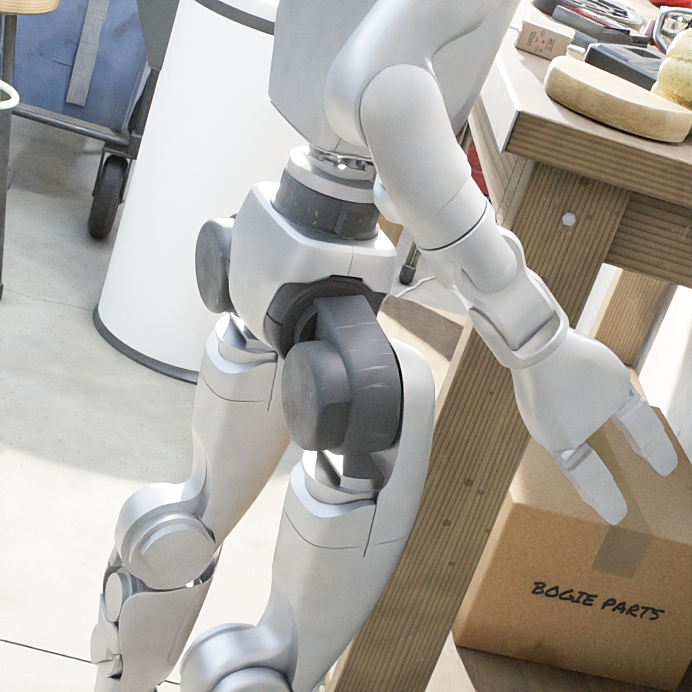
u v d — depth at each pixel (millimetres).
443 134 951
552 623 1632
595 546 1590
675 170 1183
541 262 1248
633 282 2552
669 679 1678
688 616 1641
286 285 1150
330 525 1163
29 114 2874
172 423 2396
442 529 1360
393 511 1174
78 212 3099
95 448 2249
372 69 925
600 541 1587
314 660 1241
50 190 3163
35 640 1794
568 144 1173
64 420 2296
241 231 1207
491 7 944
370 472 1170
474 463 1331
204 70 2354
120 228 2578
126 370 2515
